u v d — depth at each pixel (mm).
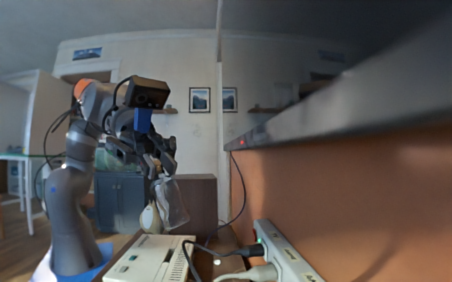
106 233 1610
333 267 139
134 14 1953
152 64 2239
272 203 325
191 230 595
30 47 2092
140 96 263
